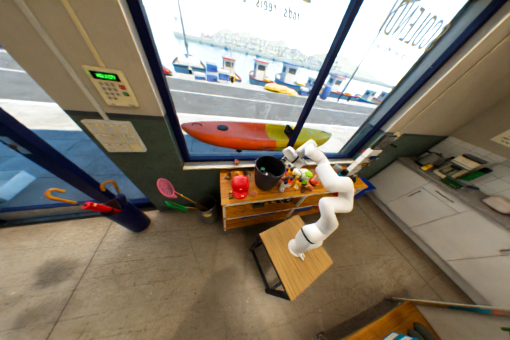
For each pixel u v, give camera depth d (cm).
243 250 146.2
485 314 87.0
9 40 48.1
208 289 118.3
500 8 83.8
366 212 220.9
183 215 162.5
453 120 159.0
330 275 143.6
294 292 77.0
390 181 213.3
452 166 165.8
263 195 116.0
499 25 84.8
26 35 48.1
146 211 158.1
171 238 142.2
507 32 89.7
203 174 129.1
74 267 113.3
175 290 114.1
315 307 122.3
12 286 100.1
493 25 86.2
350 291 136.2
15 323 89.1
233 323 106.4
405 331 105.7
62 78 58.4
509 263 127.4
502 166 151.3
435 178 168.1
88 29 50.2
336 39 78.2
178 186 134.3
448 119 154.8
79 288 105.3
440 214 166.1
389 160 204.5
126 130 77.6
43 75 56.4
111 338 91.5
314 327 112.8
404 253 178.5
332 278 141.9
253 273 132.7
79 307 98.6
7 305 93.7
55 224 132.9
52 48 50.7
